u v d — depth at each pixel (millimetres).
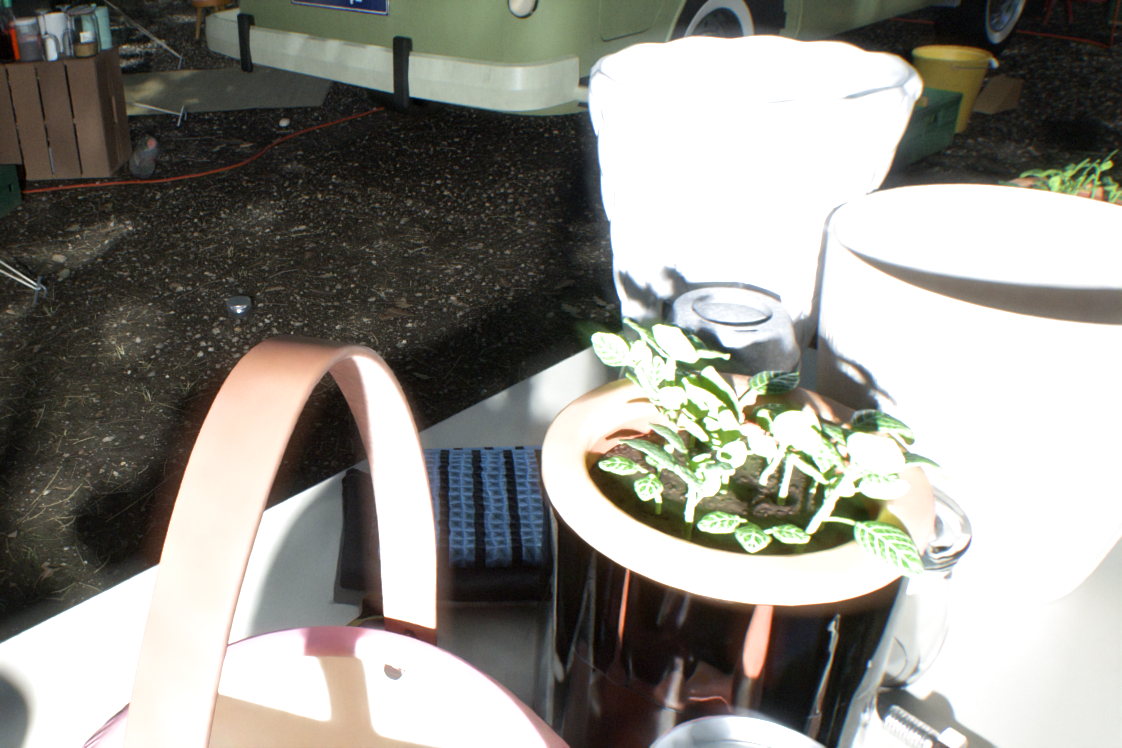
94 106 3754
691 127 546
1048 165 3211
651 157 577
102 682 514
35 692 511
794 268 583
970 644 486
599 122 619
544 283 2694
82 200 3671
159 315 2706
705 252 587
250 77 5296
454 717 318
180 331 2610
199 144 4217
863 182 554
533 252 2886
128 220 3428
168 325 2648
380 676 320
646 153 578
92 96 3737
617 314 2493
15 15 8446
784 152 533
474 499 593
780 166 540
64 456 2110
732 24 3169
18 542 1857
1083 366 418
